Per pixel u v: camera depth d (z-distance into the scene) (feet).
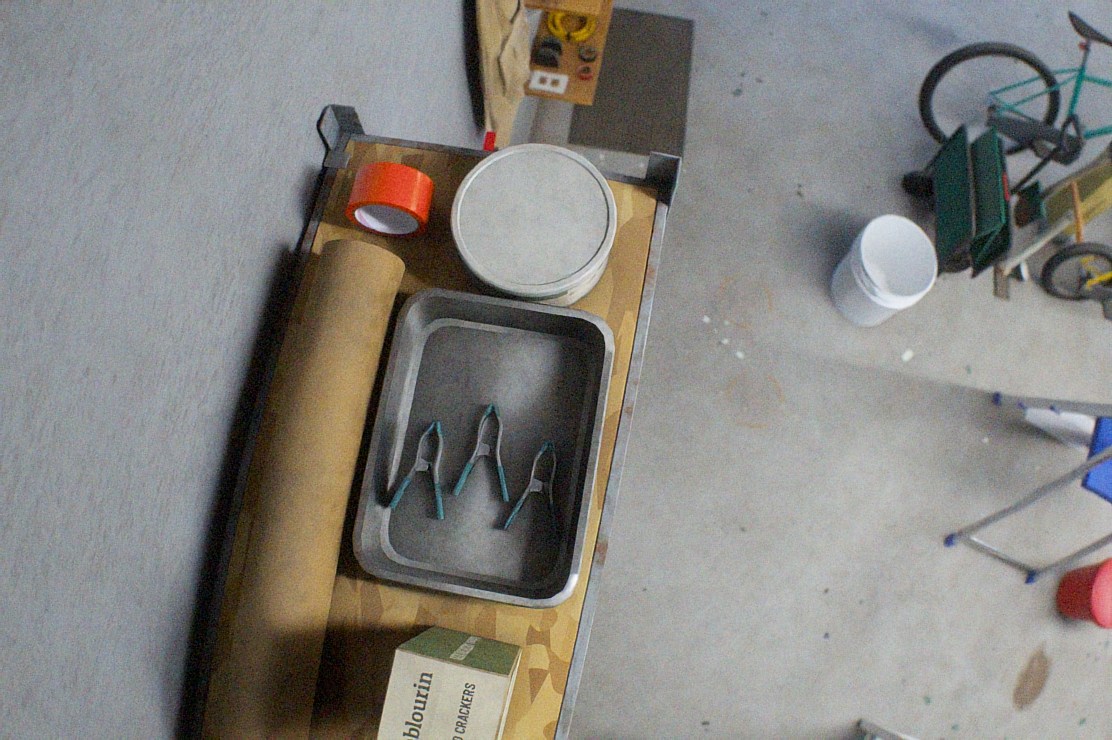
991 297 8.607
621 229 2.949
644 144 9.177
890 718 7.207
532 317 2.705
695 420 8.234
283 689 2.200
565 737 2.429
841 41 9.714
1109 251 7.402
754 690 7.386
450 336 2.822
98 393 1.762
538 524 2.629
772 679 7.414
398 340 2.628
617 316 2.851
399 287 2.753
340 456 2.456
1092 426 6.594
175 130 1.893
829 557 7.777
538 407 2.745
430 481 2.674
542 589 2.538
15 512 1.423
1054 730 6.965
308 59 2.655
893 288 8.584
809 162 9.126
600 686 7.446
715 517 7.936
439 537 2.618
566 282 2.614
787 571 7.750
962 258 8.140
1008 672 7.260
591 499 2.476
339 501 2.449
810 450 8.118
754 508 7.953
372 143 3.075
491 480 2.674
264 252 2.694
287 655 2.232
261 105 2.384
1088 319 8.513
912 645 7.445
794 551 7.809
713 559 7.809
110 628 1.891
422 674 1.857
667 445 8.163
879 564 7.732
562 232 2.673
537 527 2.626
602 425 2.542
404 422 2.729
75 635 1.694
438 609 2.559
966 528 7.421
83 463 1.720
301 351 2.516
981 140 7.389
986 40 9.843
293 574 2.296
